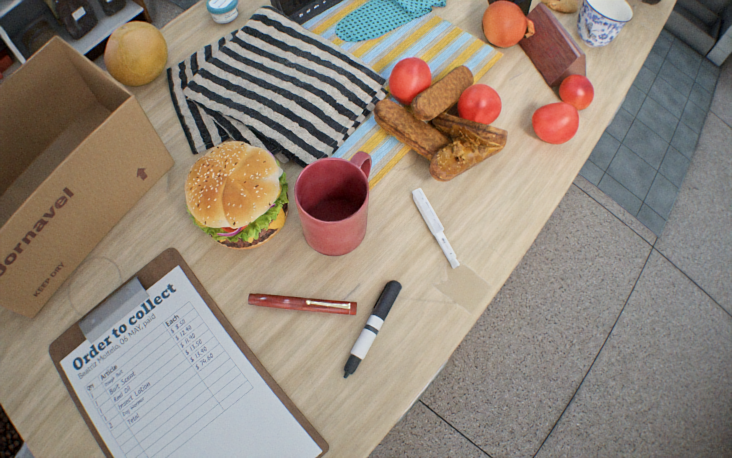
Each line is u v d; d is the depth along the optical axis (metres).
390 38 0.692
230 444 0.450
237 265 0.538
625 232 1.514
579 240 1.498
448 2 0.743
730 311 1.387
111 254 0.540
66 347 0.486
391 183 0.587
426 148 0.571
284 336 0.505
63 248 0.490
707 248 1.494
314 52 0.628
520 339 1.357
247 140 0.589
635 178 1.607
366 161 0.537
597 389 1.288
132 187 0.545
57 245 0.478
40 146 0.591
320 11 0.710
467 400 1.281
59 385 0.469
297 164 0.597
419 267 0.541
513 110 0.643
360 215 0.471
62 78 0.558
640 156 1.652
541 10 0.649
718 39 1.858
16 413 0.449
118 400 0.463
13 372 0.470
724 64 1.956
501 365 1.324
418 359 0.497
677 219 1.542
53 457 0.432
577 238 1.501
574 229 1.515
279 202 0.505
